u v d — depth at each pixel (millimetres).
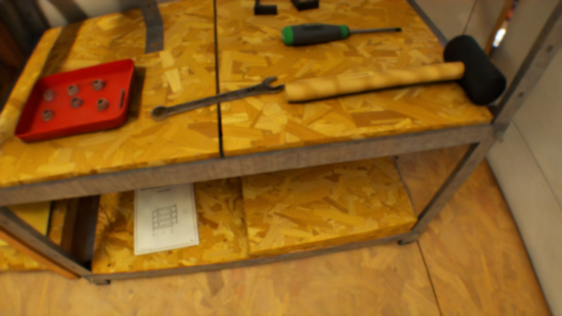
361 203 683
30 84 457
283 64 448
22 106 427
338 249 702
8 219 419
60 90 437
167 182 390
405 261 742
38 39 562
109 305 694
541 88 632
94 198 777
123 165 358
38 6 527
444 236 772
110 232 707
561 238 598
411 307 677
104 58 479
